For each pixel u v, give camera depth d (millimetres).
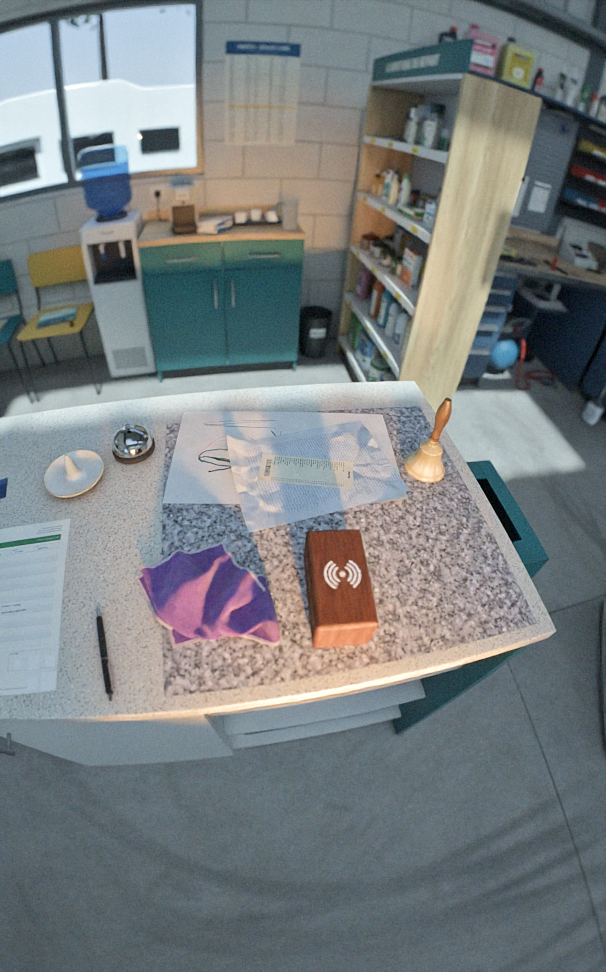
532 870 937
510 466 2182
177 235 1834
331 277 2609
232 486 721
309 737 1253
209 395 893
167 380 2495
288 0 1262
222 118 1726
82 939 738
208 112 1685
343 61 1560
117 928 784
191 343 2305
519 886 906
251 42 1421
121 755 911
